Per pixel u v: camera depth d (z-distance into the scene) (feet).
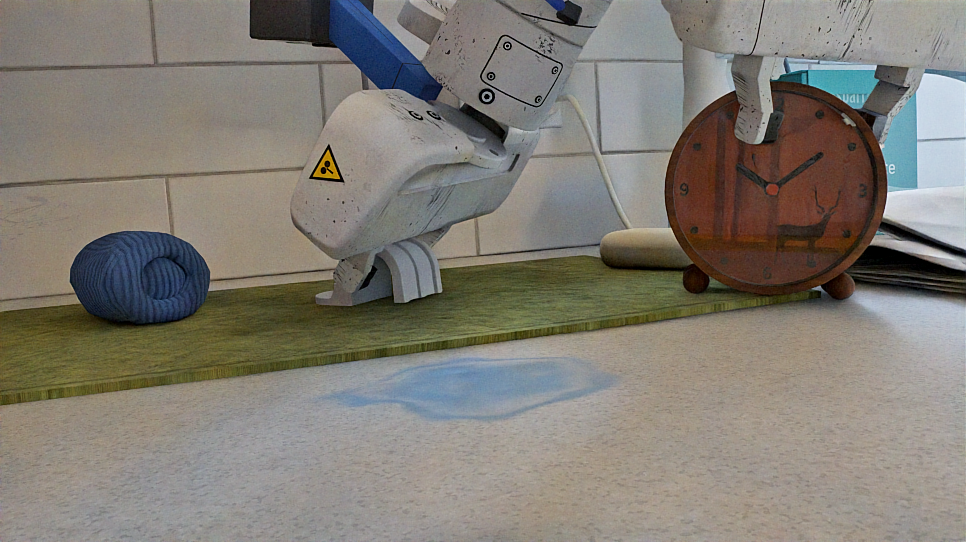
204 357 1.076
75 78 2.119
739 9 1.054
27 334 1.383
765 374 0.849
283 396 0.887
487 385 0.874
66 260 2.153
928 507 0.488
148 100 2.189
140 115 2.185
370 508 0.552
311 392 0.898
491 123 1.466
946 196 1.503
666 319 1.220
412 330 1.192
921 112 3.189
